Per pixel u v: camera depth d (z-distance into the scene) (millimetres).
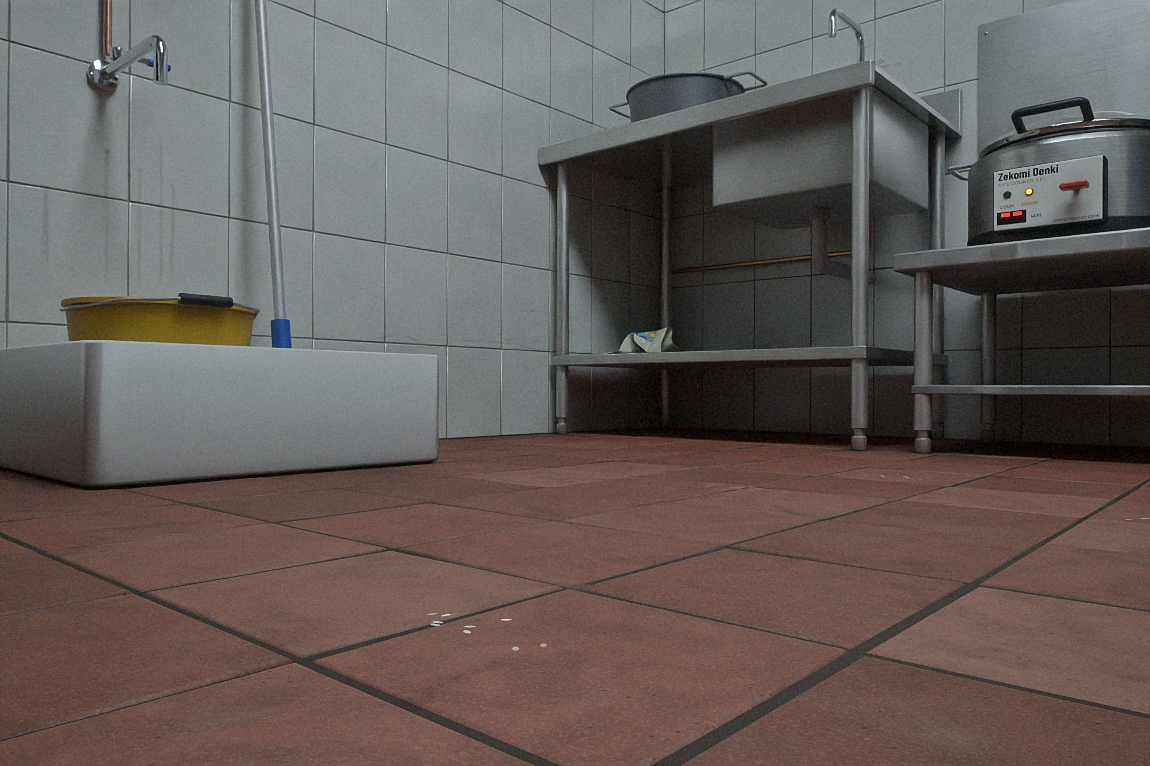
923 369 1794
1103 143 1637
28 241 1499
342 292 1993
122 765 298
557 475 1312
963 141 2320
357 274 2024
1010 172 1696
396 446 1452
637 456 1687
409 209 2142
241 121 1801
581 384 2658
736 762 306
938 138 2286
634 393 2871
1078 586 582
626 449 1890
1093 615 510
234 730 329
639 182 2844
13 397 1298
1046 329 2180
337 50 1981
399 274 2119
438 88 2214
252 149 1820
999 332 2255
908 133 2099
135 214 1638
